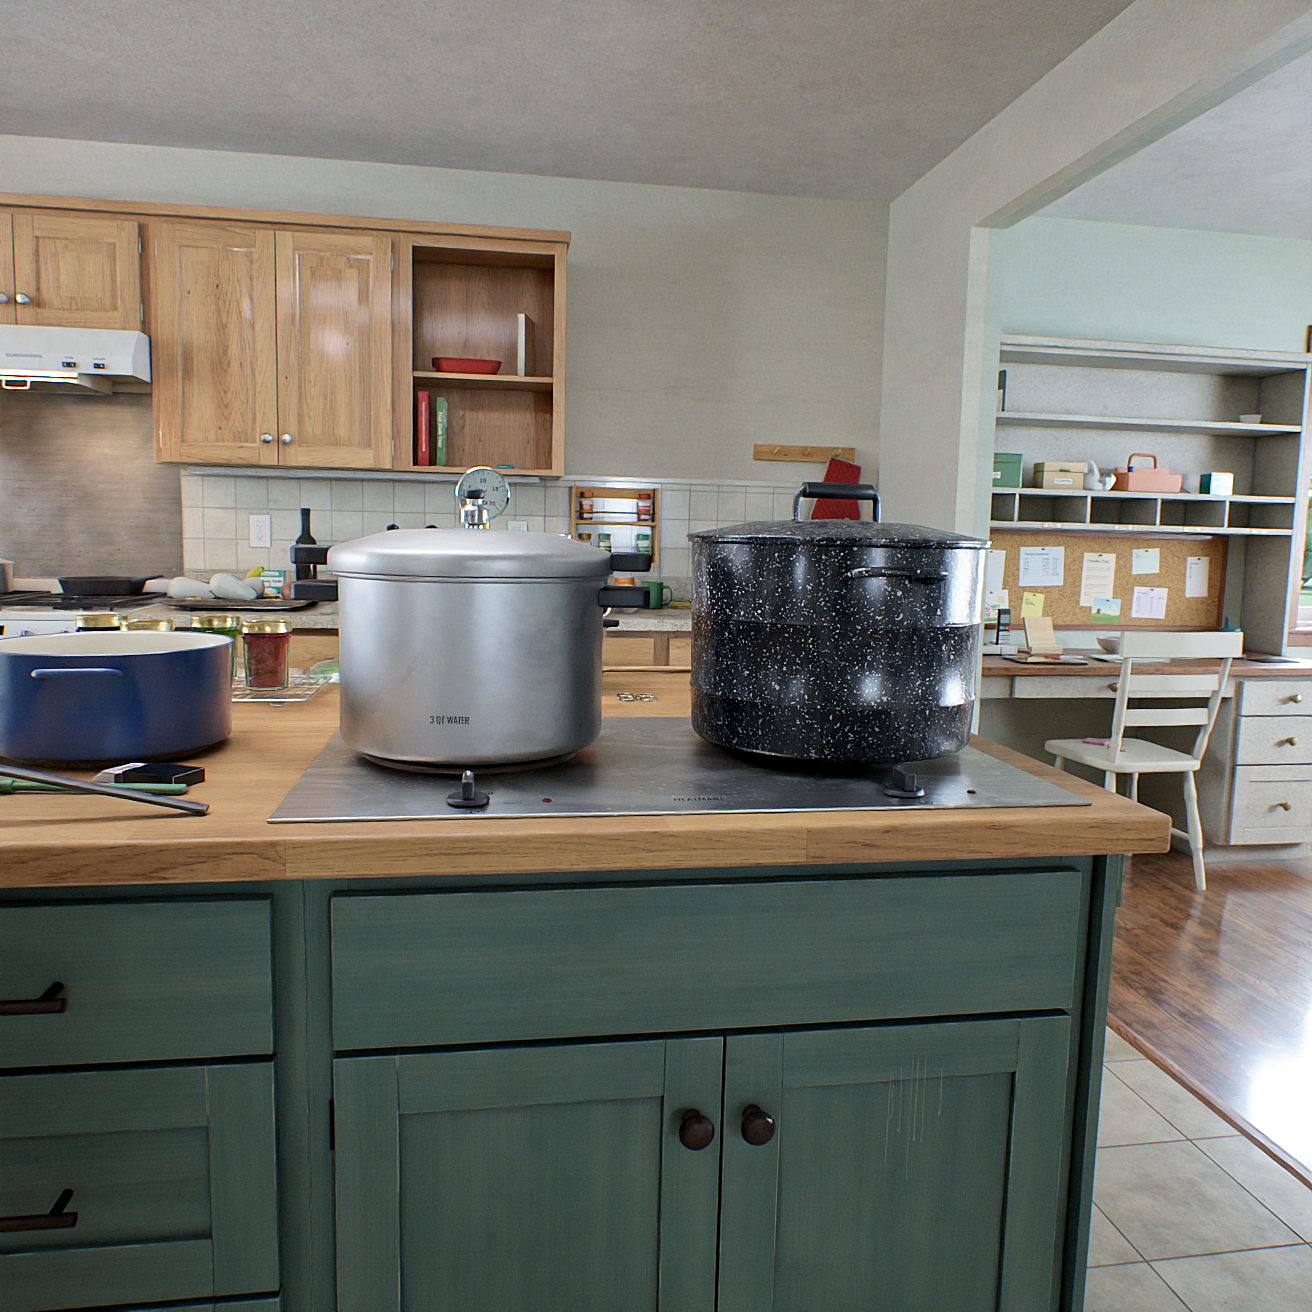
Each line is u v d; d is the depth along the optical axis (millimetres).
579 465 3746
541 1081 954
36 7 2490
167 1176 915
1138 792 4225
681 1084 977
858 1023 1012
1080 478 3871
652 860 916
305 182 3486
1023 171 2851
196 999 894
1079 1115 1070
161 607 3217
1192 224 3965
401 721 1065
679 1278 1000
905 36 2545
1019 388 3981
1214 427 3879
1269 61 2039
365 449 3309
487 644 1053
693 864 923
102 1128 893
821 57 2668
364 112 3089
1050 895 1019
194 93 2976
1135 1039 2428
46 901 876
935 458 3418
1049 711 4167
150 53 2726
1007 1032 1029
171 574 3548
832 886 980
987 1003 1021
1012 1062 1034
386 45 2656
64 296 3115
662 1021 967
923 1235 1049
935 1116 1035
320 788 1013
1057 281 3965
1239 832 3733
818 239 3795
